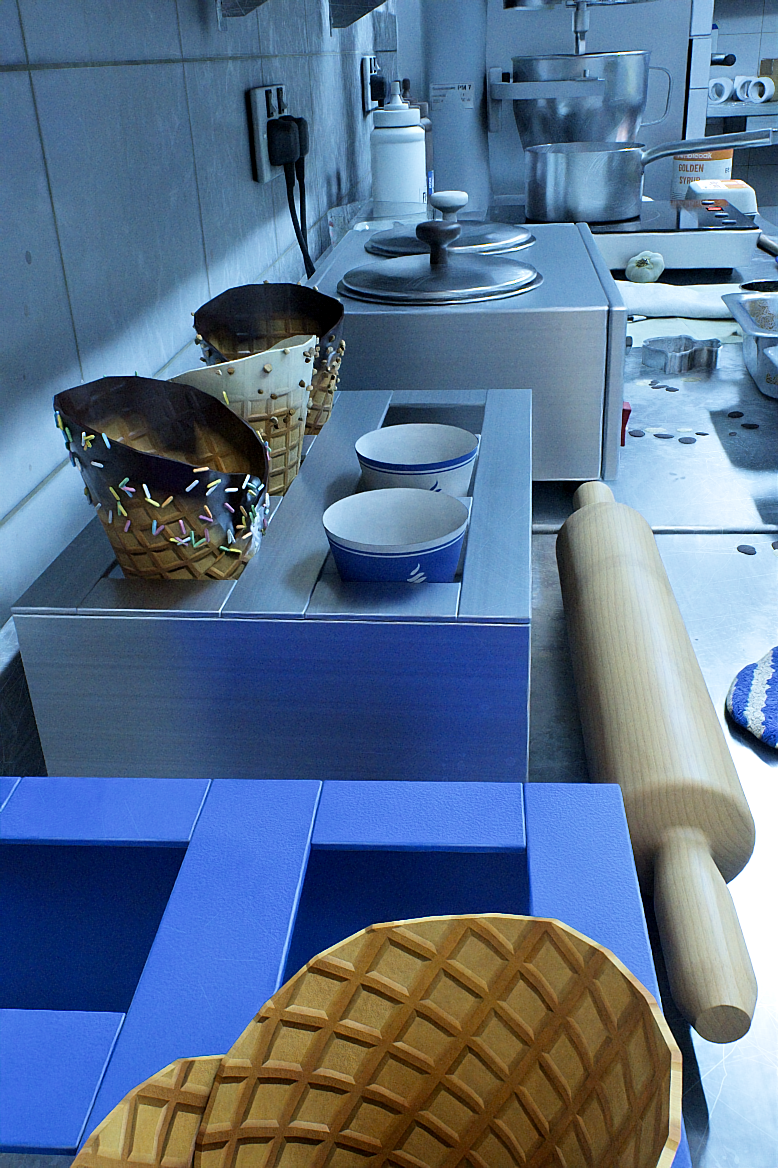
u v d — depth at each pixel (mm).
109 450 364
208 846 260
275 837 262
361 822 265
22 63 546
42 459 571
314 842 260
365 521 426
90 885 301
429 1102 178
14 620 382
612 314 693
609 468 739
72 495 611
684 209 1555
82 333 625
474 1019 171
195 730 394
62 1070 204
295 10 1269
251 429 421
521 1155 168
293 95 1258
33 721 482
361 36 1868
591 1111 151
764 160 5407
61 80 595
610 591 509
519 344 707
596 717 436
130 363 706
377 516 428
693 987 319
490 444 513
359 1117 180
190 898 244
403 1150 181
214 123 912
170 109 791
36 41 562
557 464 742
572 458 739
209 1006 216
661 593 511
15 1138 191
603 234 1416
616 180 1450
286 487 479
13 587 537
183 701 389
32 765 481
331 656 373
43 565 573
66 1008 324
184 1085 163
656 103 2038
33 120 559
